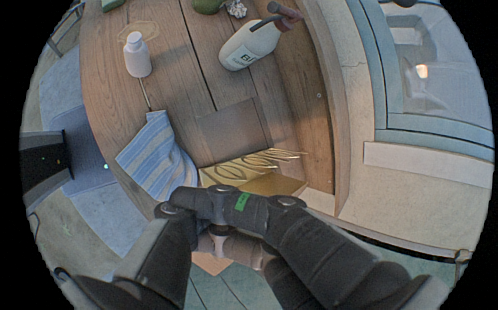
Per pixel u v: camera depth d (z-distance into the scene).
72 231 0.312
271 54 0.420
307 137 0.529
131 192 0.222
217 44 0.298
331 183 0.543
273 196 0.079
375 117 0.325
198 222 0.078
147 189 0.245
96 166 0.427
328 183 0.556
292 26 0.181
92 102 0.139
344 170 0.396
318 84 0.384
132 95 0.201
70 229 0.299
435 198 0.195
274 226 0.059
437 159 0.175
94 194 0.537
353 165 0.456
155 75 0.224
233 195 0.078
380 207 0.415
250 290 0.416
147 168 0.243
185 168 0.282
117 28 0.121
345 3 0.182
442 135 0.155
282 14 0.142
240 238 0.080
